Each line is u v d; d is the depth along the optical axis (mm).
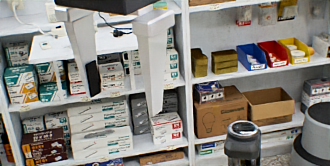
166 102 2429
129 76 2310
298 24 2463
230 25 2380
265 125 2475
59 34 1905
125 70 2288
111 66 2205
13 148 2176
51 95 2103
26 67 2103
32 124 2314
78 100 2132
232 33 2404
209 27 2360
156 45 314
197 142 2389
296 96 2680
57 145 2256
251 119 2438
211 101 2365
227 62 2236
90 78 373
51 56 1704
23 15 2133
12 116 2157
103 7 298
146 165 2422
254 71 2264
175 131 2373
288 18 2430
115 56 2245
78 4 312
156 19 298
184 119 2391
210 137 2412
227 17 2356
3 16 2116
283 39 2439
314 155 2187
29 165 2271
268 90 2571
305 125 2210
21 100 2107
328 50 2324
